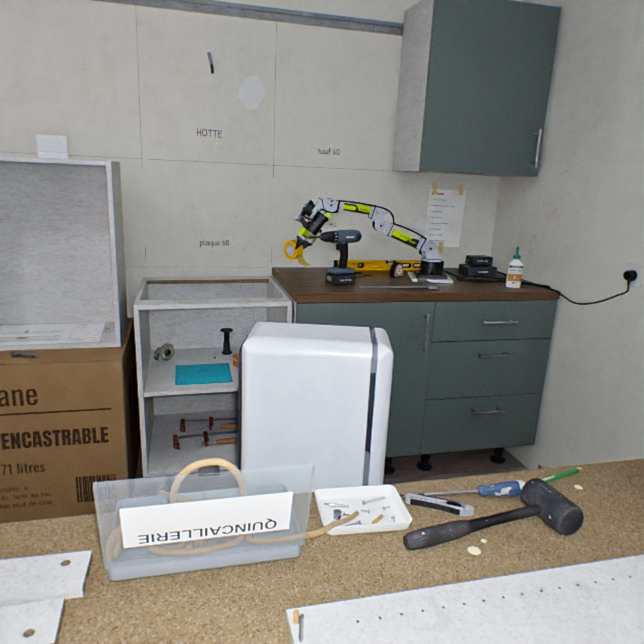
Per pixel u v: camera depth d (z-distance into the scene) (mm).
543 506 982
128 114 2381
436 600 782
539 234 2578
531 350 2468
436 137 2382
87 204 2305
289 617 740
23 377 1962
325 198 2457
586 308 2287
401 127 2596
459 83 2345
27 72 2250
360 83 2586
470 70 2341
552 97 2468
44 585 777
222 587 812
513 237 2782
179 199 2525
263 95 2495
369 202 2749
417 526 976
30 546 881
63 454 2071
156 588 805
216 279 2539
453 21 2270
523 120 2460
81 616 749
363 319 2227
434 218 2855
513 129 2459
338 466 1313
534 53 2391
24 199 2242
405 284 2420
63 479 2096
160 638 719
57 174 2248
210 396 2762
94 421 2066
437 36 2270
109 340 2196
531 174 2539
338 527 929
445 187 2826
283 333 1300
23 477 2057
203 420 2643
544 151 2530
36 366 1963
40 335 2219
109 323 2433
